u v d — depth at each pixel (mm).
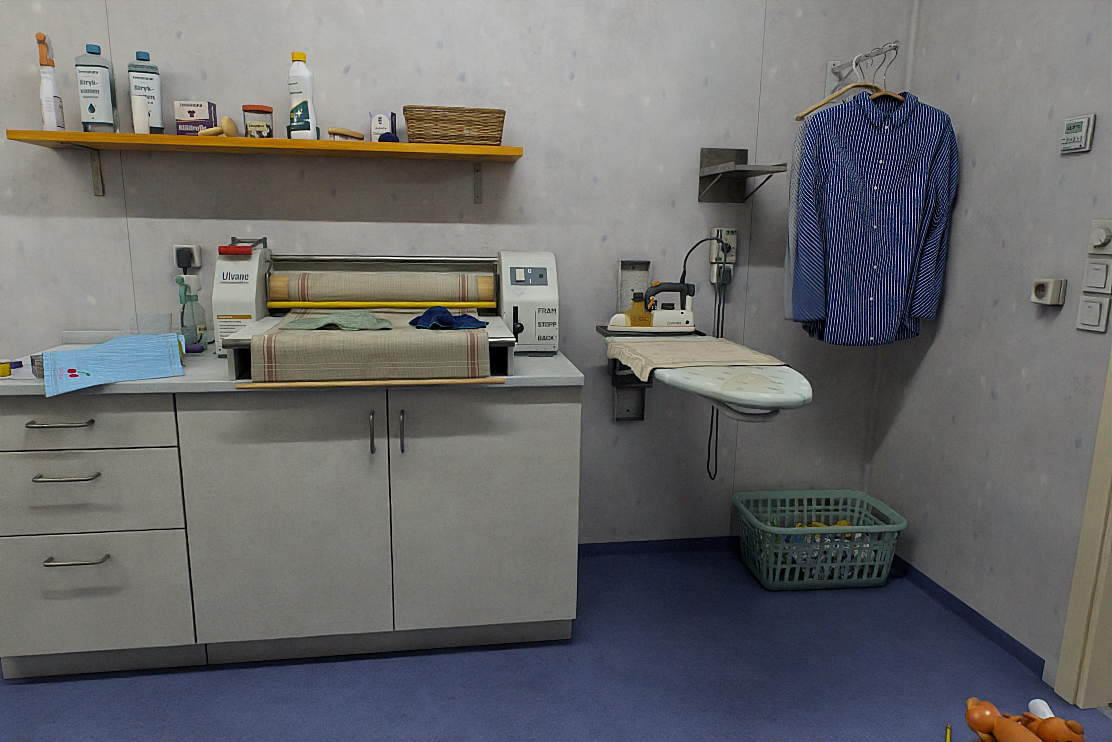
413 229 2338
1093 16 1790
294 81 2036
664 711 1819
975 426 2206
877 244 2246
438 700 1847
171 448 1786
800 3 2385
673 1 2323
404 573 1943
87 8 2080
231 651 1984
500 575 1986
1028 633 2018
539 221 2394
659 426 2602
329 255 2238
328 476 1859
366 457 1865
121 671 1944
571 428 1934
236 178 2228
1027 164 1996
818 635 2175
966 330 2237
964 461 2254
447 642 2077
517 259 2184
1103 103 1766
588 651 2072
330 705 1820
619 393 2548
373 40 2211
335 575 1914
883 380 2660
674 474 2648
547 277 2172
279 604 1906
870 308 2279
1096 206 1789
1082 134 1803
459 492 1922
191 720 1757
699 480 2668
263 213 2260
